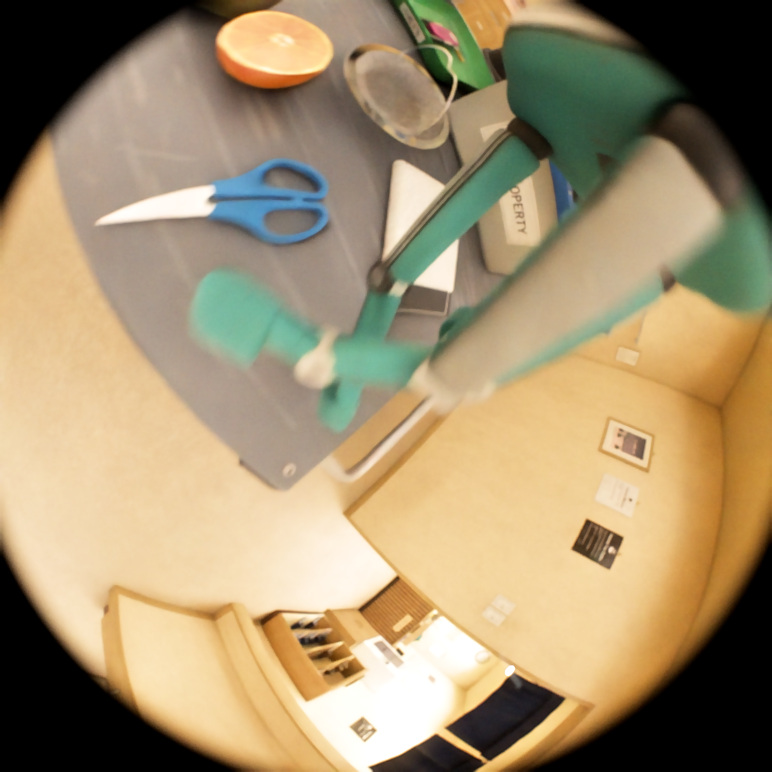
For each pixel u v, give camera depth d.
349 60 0.071
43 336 0.271
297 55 0.050
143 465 0.659
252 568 1.166
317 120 0.102
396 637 2.049
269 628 1.270
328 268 0.152
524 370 0.065
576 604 0.625
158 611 0.618
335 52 0.074
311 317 0.156
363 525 1.459
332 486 1.420
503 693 0.442
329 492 1.419
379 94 0.113
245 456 0.152
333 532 1.573
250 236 0.113
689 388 0.978
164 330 0.098
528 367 0.064
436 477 1.577
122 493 0.587
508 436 1.607
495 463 1.492
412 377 0.066
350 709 0.765
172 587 0.771
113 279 0.068
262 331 0.060
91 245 0.052
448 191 0.059
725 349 0.578
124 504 0.593
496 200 0.057
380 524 1.432
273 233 0.121
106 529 0.508
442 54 0.112
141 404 0.628
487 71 0.136
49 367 0.310
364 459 0.257
